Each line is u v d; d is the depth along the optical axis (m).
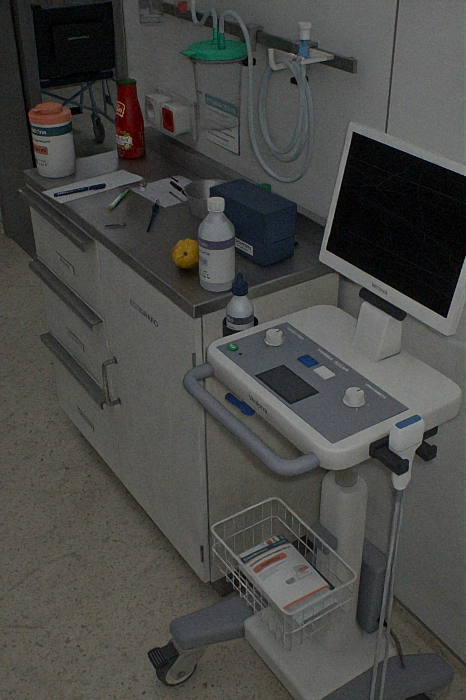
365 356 1.454
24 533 2.340
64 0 7.660
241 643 2.022
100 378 2.236
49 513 2.407
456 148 1.455
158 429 1.984
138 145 2.296
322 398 1.346
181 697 1.898
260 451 1.269
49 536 2.330
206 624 1.855
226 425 1.335
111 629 2.059
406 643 2.018
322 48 1.673
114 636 2.042
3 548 2.292
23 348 3.166
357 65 1.602
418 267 1.328
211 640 1.850
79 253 2.074
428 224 1.300
